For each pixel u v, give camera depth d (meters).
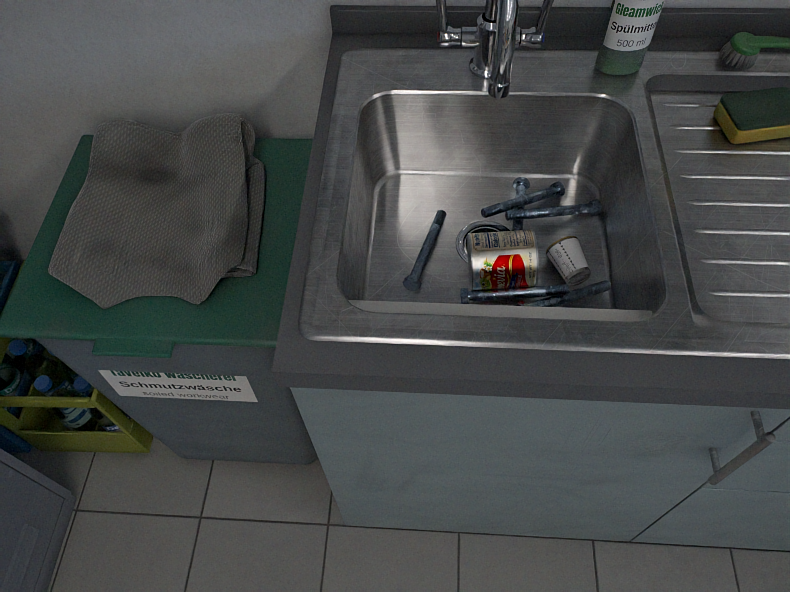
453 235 0.976
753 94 0.860
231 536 1.474
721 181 0.825
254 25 1.025
